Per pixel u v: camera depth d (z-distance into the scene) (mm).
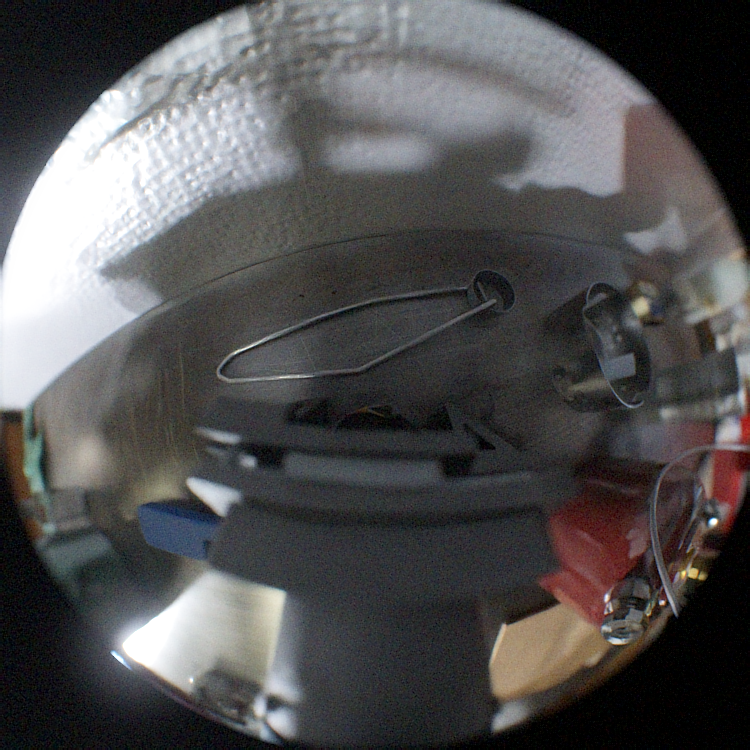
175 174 56
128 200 50
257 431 56
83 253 52
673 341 149
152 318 136
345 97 52
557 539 90
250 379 123
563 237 169
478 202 129
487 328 138
